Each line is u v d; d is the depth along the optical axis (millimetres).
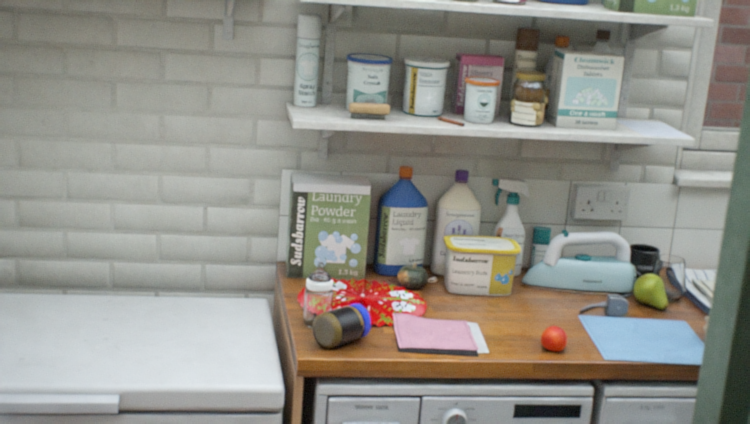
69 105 2711
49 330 2507
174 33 2702
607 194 2938
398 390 2371
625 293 2868
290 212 2745
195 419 2314
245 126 2789
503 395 2412
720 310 938
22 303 2648
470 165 2905
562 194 2961
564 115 2718
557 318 2656
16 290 2815
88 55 2686
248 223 2857
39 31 2654
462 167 2904
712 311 951
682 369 2457
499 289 2768
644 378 2449
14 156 2726
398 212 2804
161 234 2834
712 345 949
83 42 2676
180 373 2345
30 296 2694
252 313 2701
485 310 2670
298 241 2760
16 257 2794
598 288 2836
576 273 2833
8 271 2798
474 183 2916
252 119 2790
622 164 2971
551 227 2982
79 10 2657
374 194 2883
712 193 3025
